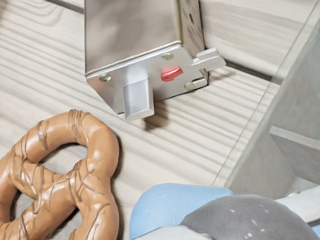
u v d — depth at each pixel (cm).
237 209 7.8
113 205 29.6
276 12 32.2
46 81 36.1
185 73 30.9
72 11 37.9
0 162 32.8
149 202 12.2
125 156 31.7
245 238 7.5
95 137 31.0
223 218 7.7
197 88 31.9
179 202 12.1
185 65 30.4
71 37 36.9
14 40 38.6
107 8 32.2
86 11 32.7
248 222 7.6
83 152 32.8
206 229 7.7
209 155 30.0
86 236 28.6
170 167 30.5
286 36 31.3
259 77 32.0
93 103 34.0
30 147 32.6
